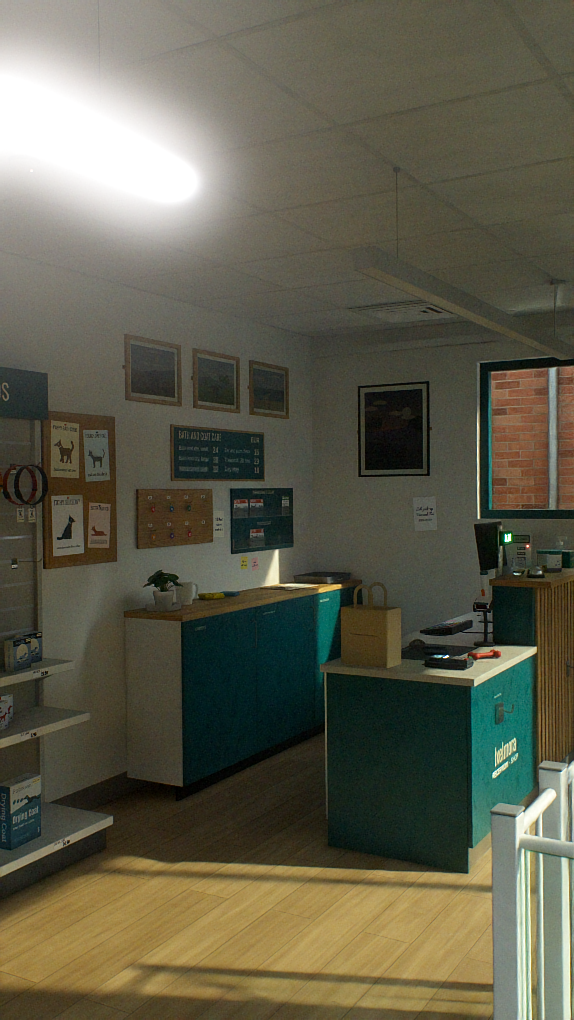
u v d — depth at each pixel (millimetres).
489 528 4760
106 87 2421
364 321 5806
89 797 4512
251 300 5127
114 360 4664
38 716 3995
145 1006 2801
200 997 2845
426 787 3800
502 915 1442
